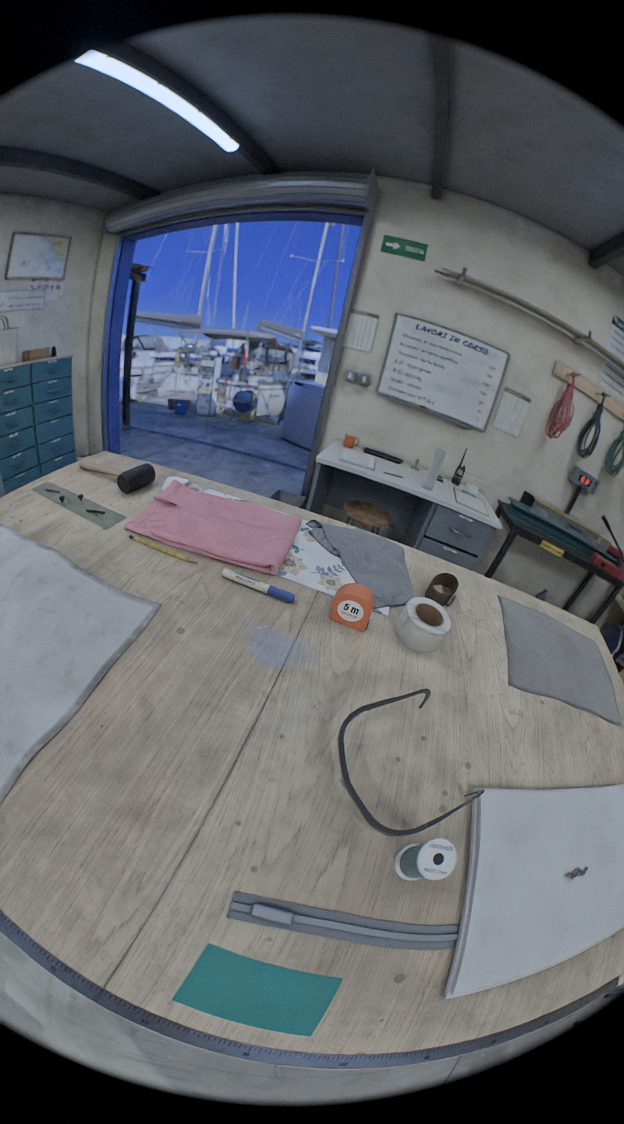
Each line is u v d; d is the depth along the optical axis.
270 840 0.235
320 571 0.619
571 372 1.251
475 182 0.656
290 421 4.435
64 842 0.170
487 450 1.815
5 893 0.084
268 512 0.743
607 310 0.859
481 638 0.541
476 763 0.327
